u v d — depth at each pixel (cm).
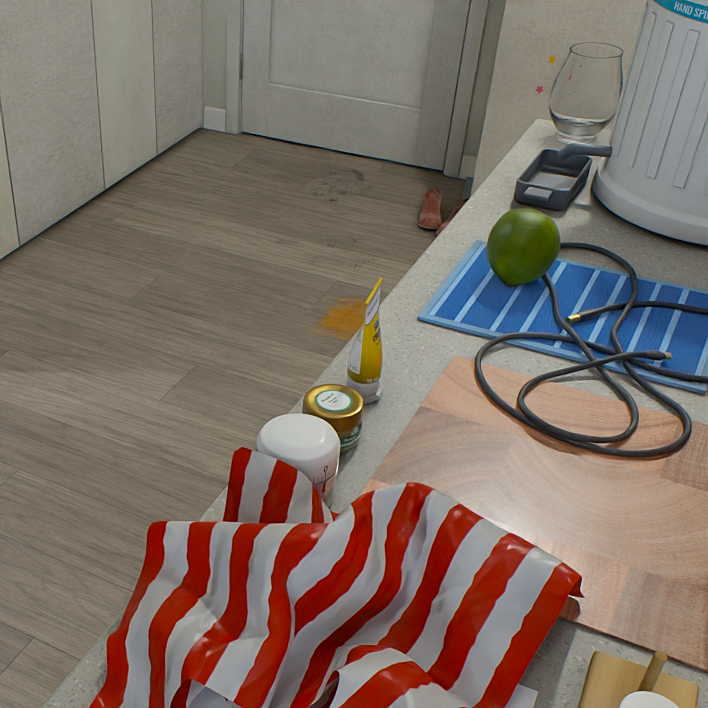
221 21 355.4
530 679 62.8
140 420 237.1
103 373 253.1
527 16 254.0
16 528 208.7
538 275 98.0
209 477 220.1
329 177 344.1
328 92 351.2
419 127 339.6
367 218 318.6
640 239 108.8
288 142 369.4
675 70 100.3
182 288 286.2
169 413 239.1
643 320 94.9
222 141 371.9
